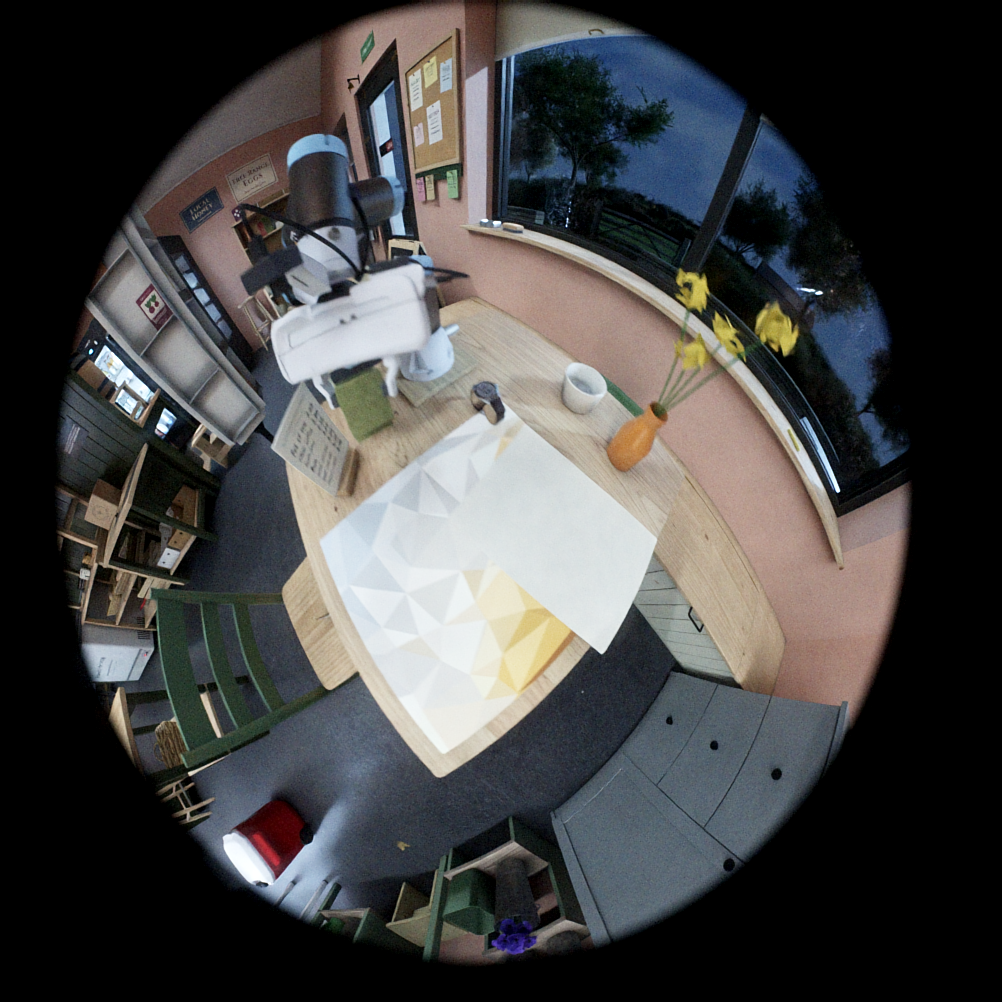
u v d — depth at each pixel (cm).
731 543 55.9
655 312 50.7
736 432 44.6
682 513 61.8
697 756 25.7
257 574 88.5
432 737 19.3
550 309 86.4
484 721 20.5
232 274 108.1
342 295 21.9
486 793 52.4
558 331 91.2
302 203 7.5
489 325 52.6
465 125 35.8
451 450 36.3
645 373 67.7
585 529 31.1
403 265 15.1
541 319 94.4
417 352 37.1
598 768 54.5
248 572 88.0
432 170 63.0
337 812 36.1
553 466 35.2
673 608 60.8
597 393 39.1
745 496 48.3
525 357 46.9
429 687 22.3
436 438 37.4
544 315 91.4
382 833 34.6
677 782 23.3
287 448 19.9
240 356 155.0
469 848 34.6
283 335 15.3
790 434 26.7
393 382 22.9
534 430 38.3
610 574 28.2
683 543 57.4
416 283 16.3
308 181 6.3
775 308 5.3
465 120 33.5
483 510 32.2
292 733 53.8
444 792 52.0
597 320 71.7
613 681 74.3
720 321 13.5
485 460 35.6
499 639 25.2
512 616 26.4
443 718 20.6
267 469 118.1
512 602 27.2
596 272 58.3
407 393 40.4
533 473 34.7
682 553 56.0
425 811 45.6
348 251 12.7
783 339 5.3
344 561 28.6
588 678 76.3
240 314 150.2
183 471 73.3
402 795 49.0
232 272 106.5
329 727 60.6
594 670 77.7
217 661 19.0
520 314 102.6
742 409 39.6
